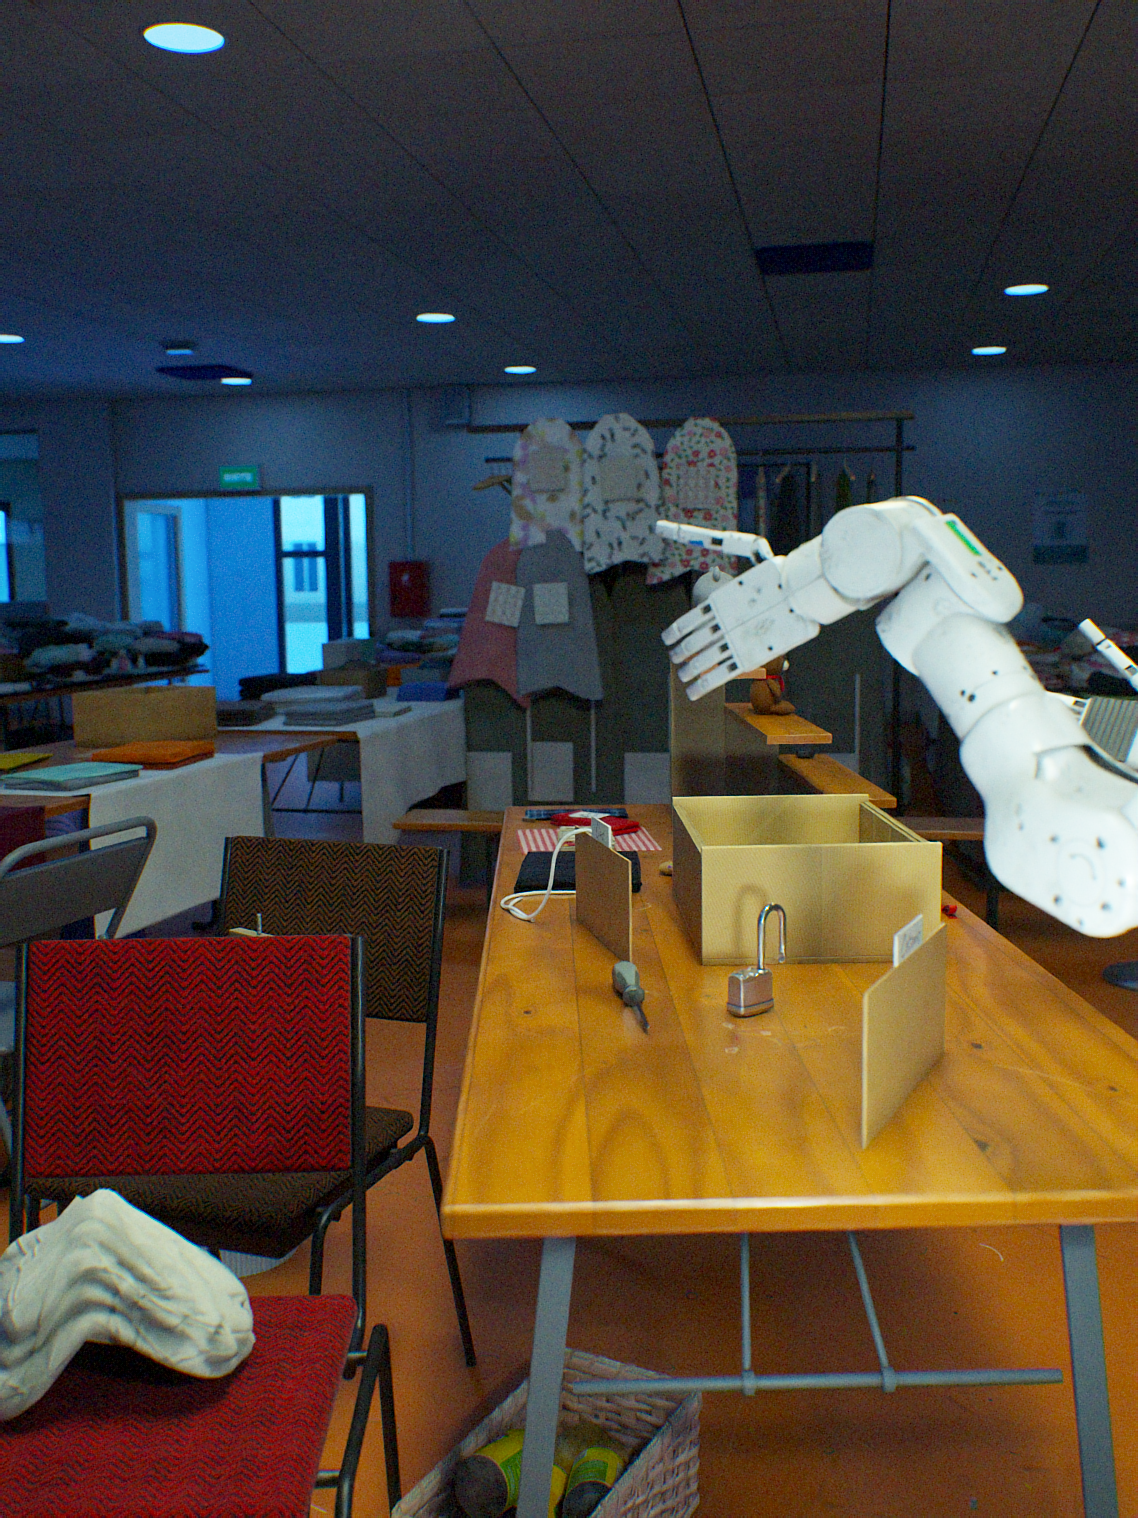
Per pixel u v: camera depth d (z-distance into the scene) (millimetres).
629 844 2646
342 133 5389
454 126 5323
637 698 5594
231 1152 1661
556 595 5454
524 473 5483
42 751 4250
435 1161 2162
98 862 2670
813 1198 1139
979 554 1206
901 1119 1299
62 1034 1672
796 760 2946
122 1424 1367
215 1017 1677
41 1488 1272
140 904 3540
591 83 4880
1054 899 1037
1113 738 1503
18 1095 1668
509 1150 1241
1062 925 5132
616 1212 1132
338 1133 1666
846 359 11261
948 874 6023
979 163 5900
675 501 5381
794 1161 1210
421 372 11652
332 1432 2139
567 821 2835
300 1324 1546
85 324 9286
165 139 5432
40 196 6206
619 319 9371
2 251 7221
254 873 2345
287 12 4234
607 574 5848
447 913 5445
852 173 6022
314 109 5110
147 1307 1355
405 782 5105
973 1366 2293
